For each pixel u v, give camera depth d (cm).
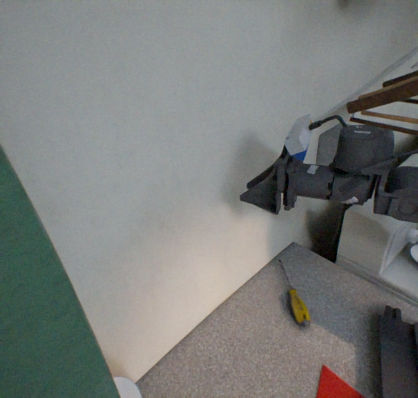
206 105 58.7
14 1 36.0
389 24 95.2
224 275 85.4
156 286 67.9
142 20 45.4
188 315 80.4
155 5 45.9
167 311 73.8
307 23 70.2
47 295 12.5
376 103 77.5
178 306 76.0
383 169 47.7
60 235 48.7
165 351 79.1
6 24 36.1
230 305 88.5
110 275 58.1
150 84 49.5
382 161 47.6
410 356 72.1
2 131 39.1
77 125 44.3
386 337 75.4
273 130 76.2
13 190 10.3
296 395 70.4
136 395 50.6
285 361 75.8
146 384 74.2
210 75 56.9
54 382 14.4
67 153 44.8
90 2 40.5
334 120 95.4
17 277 11.5
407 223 90.8
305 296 89.4
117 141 49.1
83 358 15.0
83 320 14.2
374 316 83.8
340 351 77.1
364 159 47.5
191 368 76.0
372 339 79.1
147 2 45.1
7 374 12.7
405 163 107.5
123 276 60.4
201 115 58.8
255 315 85.5
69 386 15.1
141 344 71.7
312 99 82.9
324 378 72.5
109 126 47.4
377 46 95.6
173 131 55.7
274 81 69.7
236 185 74.2
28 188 43.2
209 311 86.7
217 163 66.7
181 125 56.4
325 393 70.3
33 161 42.4
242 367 75.3
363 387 71.2
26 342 12.7
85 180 48.0
